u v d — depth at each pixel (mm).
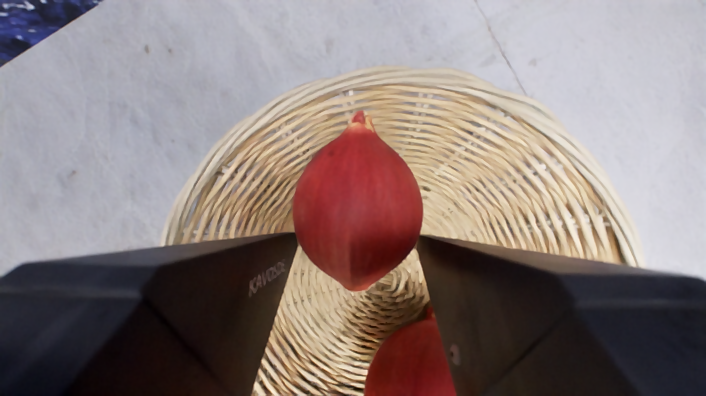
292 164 136
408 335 133
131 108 171
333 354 170
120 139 172
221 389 60
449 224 164
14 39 161
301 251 169
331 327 170
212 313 55
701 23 162
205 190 115
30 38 165
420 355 119
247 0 166
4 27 153
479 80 105
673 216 167
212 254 55
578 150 105
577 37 163
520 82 165
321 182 99
